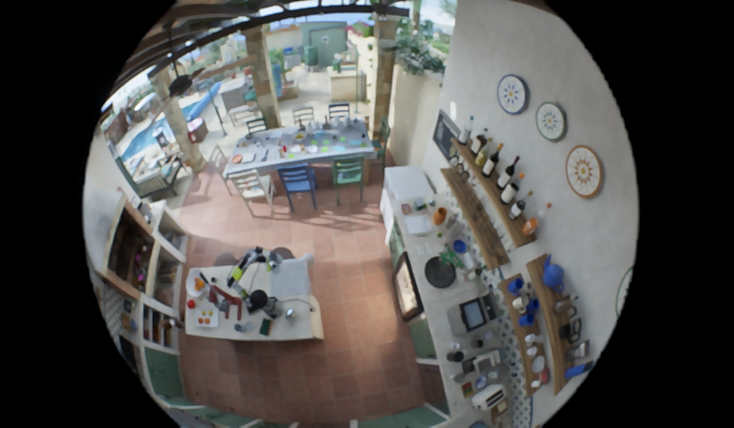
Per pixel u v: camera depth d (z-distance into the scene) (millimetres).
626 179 305
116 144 6362
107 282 914
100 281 791
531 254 1152
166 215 2390
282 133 3354
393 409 1715
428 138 2541
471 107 1577
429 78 2078
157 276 2208
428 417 1277
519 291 1163
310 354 2124
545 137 878
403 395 1827
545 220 1010
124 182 1657
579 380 326
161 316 1732
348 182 3113
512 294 1164
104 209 959
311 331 1519
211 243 2920
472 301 1395
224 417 1188
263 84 2953
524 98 949
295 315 1544
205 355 1881
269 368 1957
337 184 3094
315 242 3028
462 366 1306
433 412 1368
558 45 466
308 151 3059
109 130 5322
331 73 5089
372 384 1926
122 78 663
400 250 2329
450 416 1058
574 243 763
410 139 3125
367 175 3539
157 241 2015
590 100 441
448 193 2272
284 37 7863
